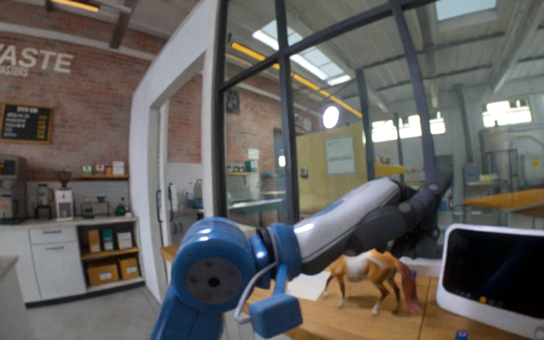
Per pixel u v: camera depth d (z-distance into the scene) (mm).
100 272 1830
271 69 4628
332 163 2041
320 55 4517
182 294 156
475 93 4889
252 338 845
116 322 1367
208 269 161
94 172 2266
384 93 6091
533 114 3678
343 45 3693
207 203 1077
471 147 4791
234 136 4168
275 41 3823
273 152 5004
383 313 314
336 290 429
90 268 1758
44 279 1286
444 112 5603
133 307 1663
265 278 182
